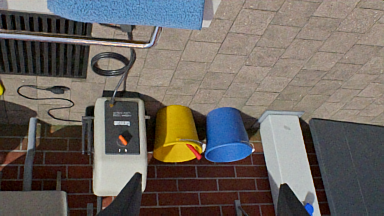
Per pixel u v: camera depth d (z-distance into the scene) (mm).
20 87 2175
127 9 544
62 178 2440
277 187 2566
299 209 161
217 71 2242
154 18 559
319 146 2751
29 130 2441
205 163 2717
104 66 2100
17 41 2058
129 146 2155
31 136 2420
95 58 1999
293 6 1848
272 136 2651
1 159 2399
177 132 2403
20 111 2400
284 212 170
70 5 521
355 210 2628
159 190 2557
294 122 2732
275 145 2617
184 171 2655
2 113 2400
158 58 2085
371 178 2803
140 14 552
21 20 1933
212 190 2645
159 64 2131
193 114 2644
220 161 2680
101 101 2241
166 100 2456
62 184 2424
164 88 2338
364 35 2089
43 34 645
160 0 550
